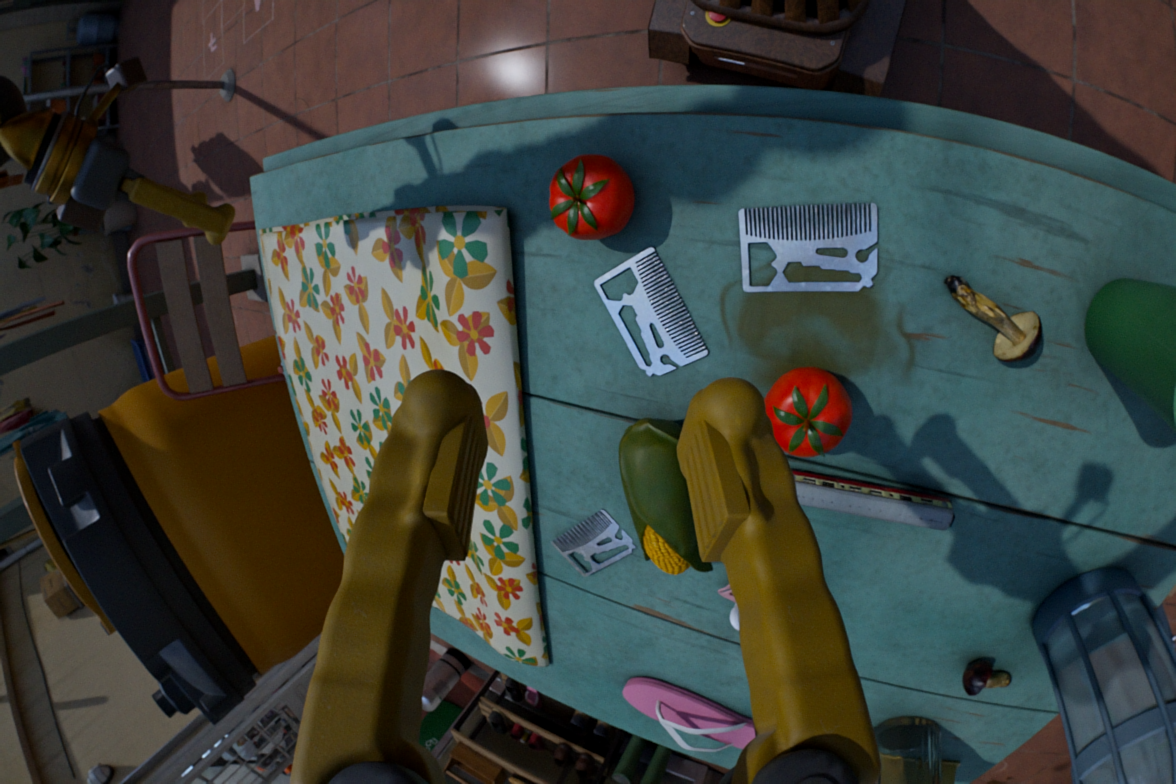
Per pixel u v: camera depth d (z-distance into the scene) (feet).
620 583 1.435
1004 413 0.733
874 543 0.981
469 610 1.948
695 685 1.507
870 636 1.086
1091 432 0.640
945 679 1.018
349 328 1.530
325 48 3.837
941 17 1.789
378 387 1.581
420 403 0.317
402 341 1.415
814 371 0.821
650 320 1.019
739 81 2.558
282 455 3.084
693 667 1.464
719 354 0.985
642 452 0.968
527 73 3.138
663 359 1.051
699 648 1.406
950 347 0.748
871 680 1.151
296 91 4.272
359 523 0.263
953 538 0.878
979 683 0.866
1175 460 0.531
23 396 7.398
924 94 2.070
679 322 0.997
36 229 6.841
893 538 0.953
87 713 4.651
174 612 2.116
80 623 6.397
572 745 5.618
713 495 0.307
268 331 6.573
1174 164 1.279
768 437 0.347
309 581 3.123
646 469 0.966
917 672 1.056
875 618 1.057
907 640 1.034
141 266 9.628
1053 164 0.563
